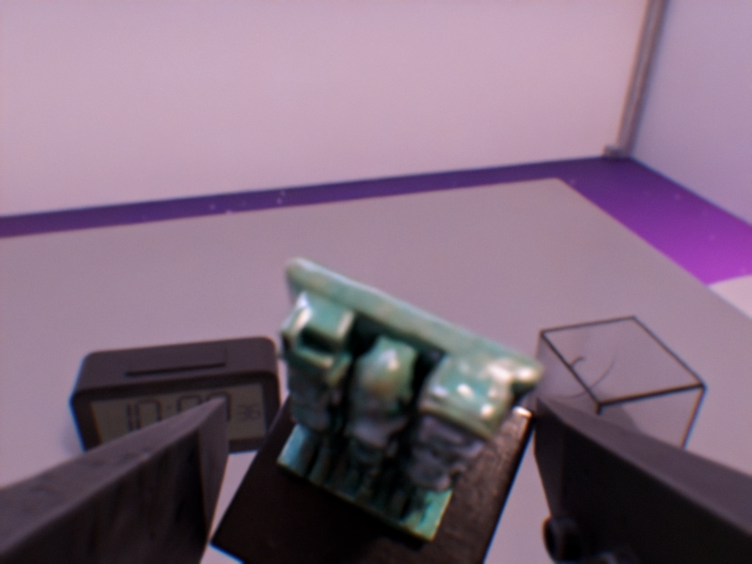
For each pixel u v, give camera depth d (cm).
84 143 74.7
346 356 5.9
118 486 6.6
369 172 87.4
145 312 59.1
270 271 65.8
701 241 73.9
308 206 79.4
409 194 83.7
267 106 78.8
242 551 9.0
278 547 9.0
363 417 6.0
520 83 87.3
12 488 6.3
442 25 80.1
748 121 76.2
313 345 5.6
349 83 80.4
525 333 57.4
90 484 6.4
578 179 89.2
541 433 9.8
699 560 5.8
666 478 6.4
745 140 77.0
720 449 45.8
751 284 65.9
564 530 8.3
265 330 57.0
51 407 48.2
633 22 87.7
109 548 6.5
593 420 8.6
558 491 8.9
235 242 71.0
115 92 72.9
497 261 68.5
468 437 5.4
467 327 58.0
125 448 7.6
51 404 48.5
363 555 9.0
